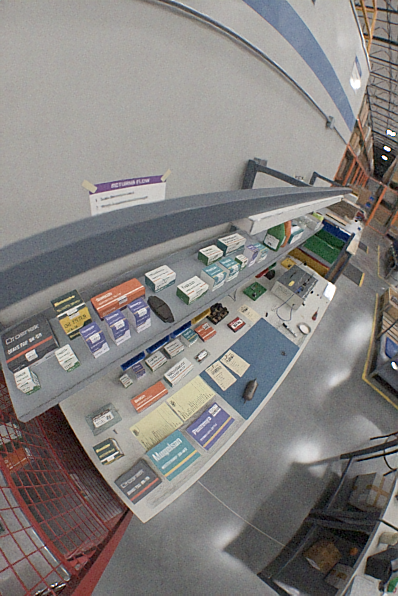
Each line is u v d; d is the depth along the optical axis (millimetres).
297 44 496
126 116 417
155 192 658
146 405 822
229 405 928
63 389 422
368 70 1086
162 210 224
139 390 911
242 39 372
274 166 1087
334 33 496
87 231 170
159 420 822
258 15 315
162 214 216
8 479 205
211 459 723
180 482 631
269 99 689
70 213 488
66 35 162
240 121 686
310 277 1655
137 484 565
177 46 331
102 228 177
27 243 144
